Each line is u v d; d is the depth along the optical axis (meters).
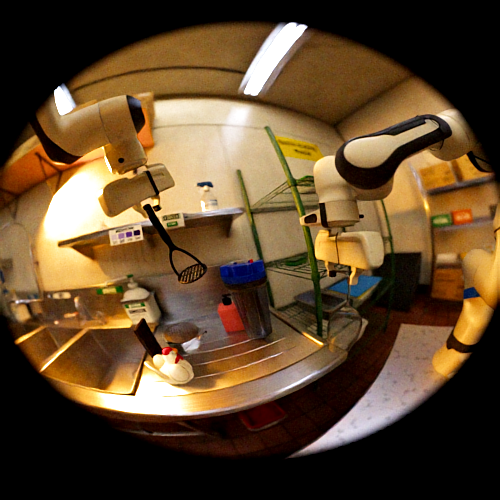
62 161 0.080
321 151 1.269
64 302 0.409
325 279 1.082
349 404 0.236
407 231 1.188
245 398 0.149
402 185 1.089
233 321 0.478
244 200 0.905
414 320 0.675
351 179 0.169
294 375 0.203
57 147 0.055
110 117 0.085
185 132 0.801
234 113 0.959
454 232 0.570
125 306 0.479
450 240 0.630
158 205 0.313
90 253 0.539
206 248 0.805
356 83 0.521
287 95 0.974
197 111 0.840
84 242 0.414
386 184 0.150
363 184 0.159
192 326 0.438
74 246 0.412
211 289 0.767
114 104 0.073
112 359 0.383
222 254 0.832
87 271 0.540
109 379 0.229
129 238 0.458
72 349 0.190
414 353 0.144
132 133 0.147
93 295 0.518
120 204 0.215
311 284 1.027
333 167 0.241
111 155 0.168
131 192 0.233
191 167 0.808
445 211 0.644
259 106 1.080
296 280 0.982
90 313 0.484
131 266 0.653
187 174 0.797
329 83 0.655
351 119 1.226
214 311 0.670
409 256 1.131
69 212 0.503
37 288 0.311
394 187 1.204
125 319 0.566
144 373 0.210
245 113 1.000
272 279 0.921
